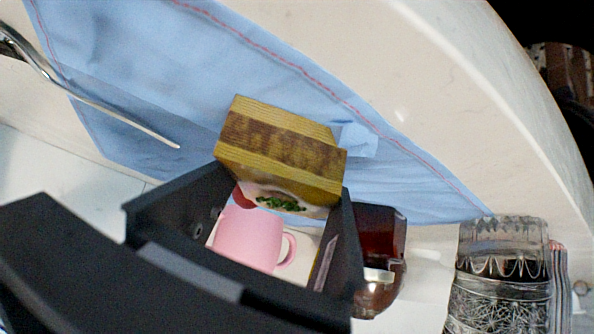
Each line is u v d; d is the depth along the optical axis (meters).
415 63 0.058
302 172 0.087
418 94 0.068
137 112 0.124
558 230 0.139
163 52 0.075
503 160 0.083
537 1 0.159
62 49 0.078
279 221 0.286
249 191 0.108
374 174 0.129
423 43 0.051
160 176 0.277
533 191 0.097
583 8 0.110
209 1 0.053
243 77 0.080
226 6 0.055
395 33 0.051
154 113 0.121
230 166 0.085
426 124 0.080
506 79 0.067
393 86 0.068
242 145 0.084
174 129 0.135
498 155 0.082
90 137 0.201
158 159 0.207
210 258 0.051
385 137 0.089
